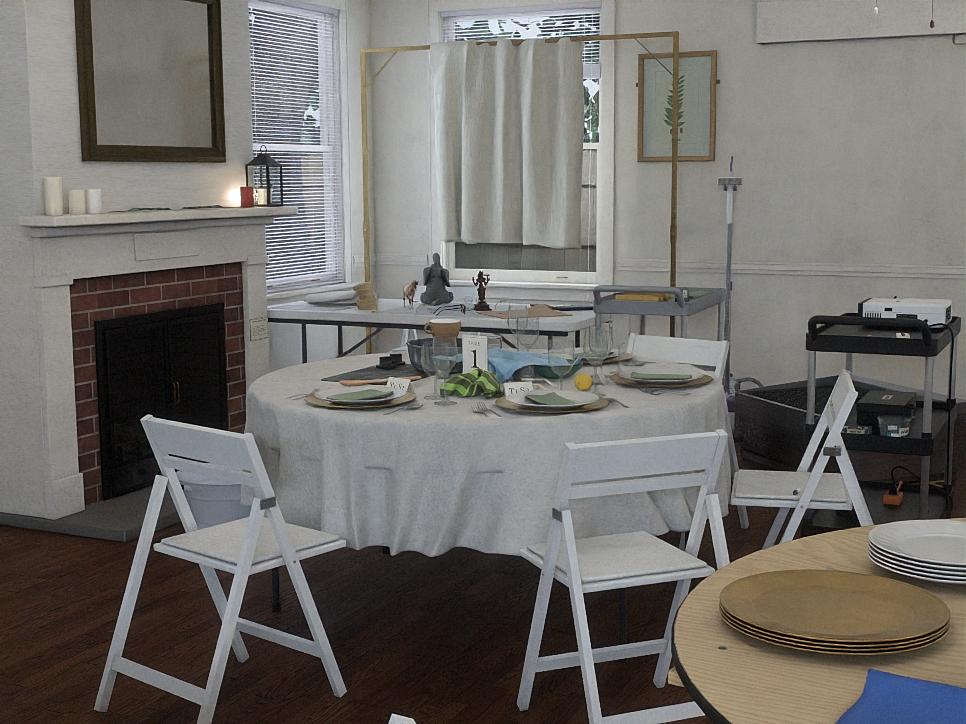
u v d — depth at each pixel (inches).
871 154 284.66
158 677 136.23
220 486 205.20
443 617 170.51
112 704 143.17
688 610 80.84
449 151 308.62
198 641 162.39
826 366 294.61
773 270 296.46
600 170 313.56
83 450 220.75
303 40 432.92
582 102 297.54
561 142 297.46
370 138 335.34
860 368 291.47
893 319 173.55
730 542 204.10
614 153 309.17
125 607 141.99
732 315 302.28
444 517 142.84
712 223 301.53
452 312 265.08
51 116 210.14
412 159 332.32
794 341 296.95
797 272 294.22
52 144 210.66
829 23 280.55
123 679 150.28
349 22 323.37
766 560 91.14
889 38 280.06
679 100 300.67
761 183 295.58
